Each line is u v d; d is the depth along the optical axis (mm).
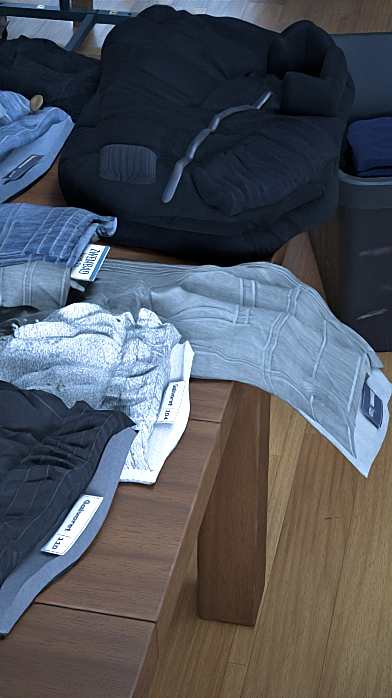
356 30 3400
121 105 1282
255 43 1395
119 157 1210
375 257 2201
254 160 1197
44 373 1002
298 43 1353
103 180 1210
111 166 1207
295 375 1065
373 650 1819
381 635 1840
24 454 923
